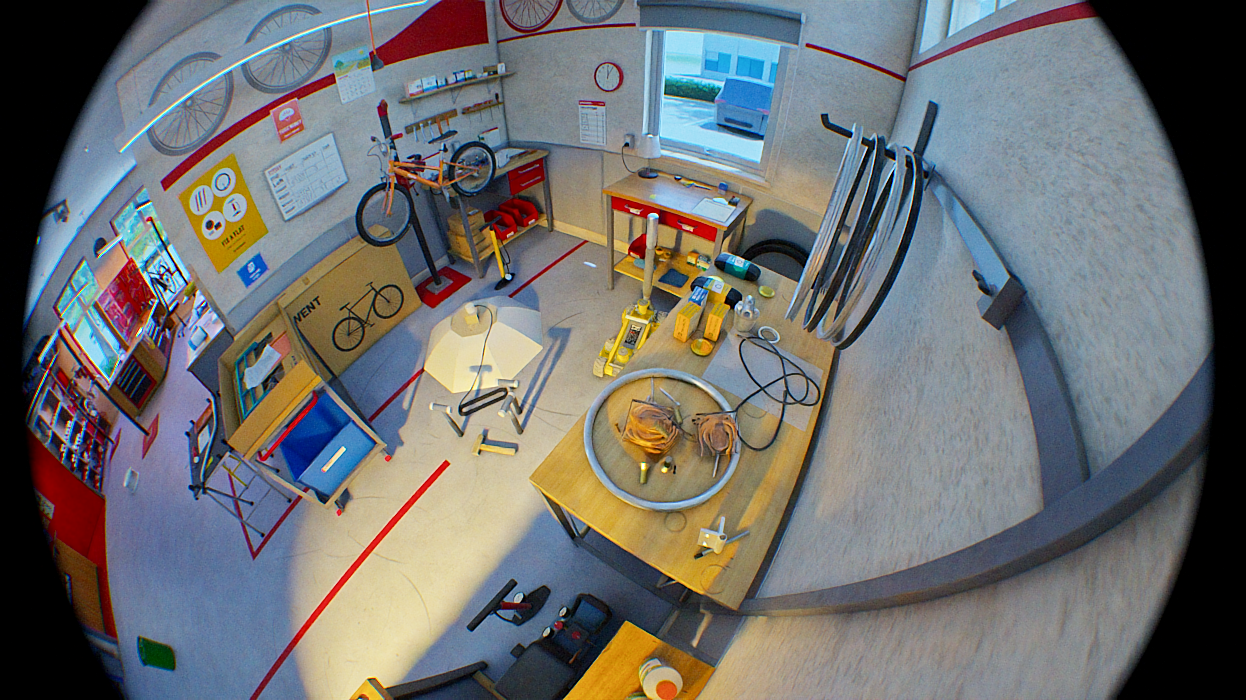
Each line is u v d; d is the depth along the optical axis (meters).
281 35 0.469
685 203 1.995
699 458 0.854
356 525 1.543
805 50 1.202
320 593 1.228
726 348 1.091
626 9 1.497
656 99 2.049
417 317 2.649
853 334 0.718
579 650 0.961
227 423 0.897
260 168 1.159
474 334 2.205
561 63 2.055
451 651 1.189
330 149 1.562
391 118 1.841
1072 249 0.106
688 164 2.227
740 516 0.754
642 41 1.657
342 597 1.251
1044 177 0.135
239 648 0.742
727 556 0.694
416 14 1.360
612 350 2.244
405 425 1.998
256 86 0.772
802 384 1.000
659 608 1.395
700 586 0.654
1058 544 0.064
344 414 1.784
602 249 3.230
